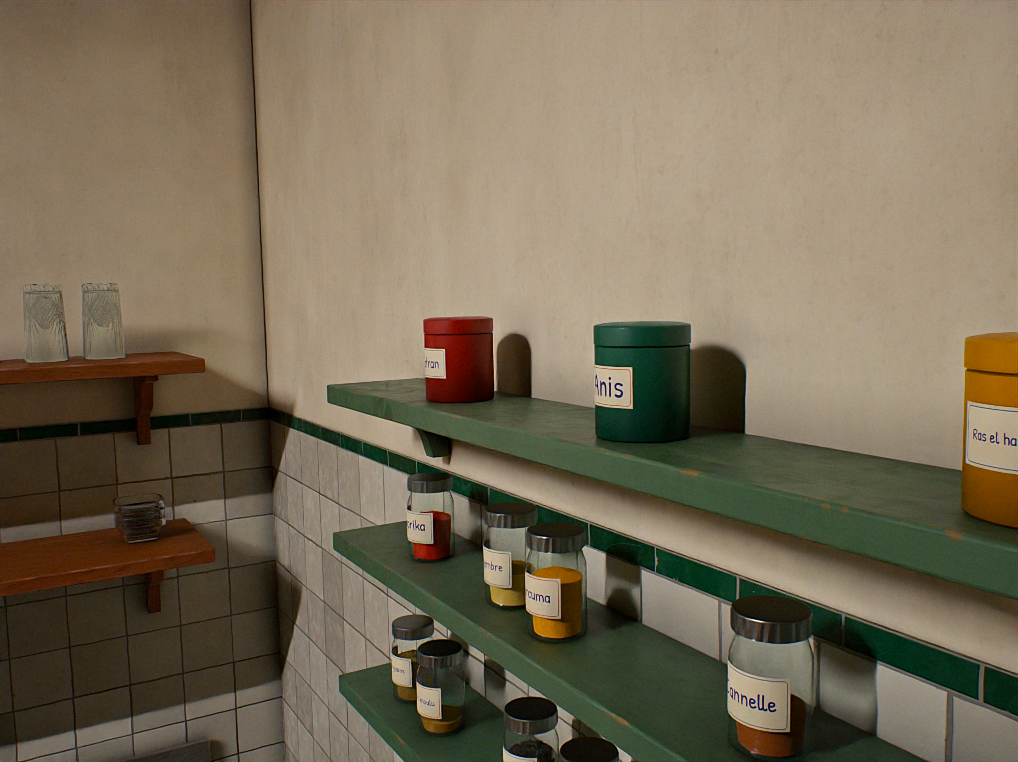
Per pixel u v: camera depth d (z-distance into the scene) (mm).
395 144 1211
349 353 1416
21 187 1581
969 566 392
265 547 1853
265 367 1829
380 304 1294
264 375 1829
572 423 747
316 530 1613
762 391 668
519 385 972
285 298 1693
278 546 1839
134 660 1735
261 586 1854
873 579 594
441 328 894
